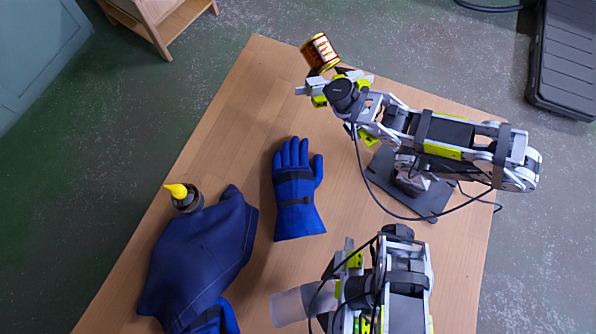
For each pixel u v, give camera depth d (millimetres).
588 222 1719
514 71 2129
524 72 2127
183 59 2132
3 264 1613
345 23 2282
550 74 1928
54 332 1503
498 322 1519
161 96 2012
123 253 957
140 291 916
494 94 2053
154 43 2007
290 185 1003
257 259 958
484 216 1021
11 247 1639
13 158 1824
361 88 883
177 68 2101
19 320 1529
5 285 1581
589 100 1873
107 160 1827
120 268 940
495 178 754
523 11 2353
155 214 1008
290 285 929
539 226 1705
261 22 2275
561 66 1958
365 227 1003
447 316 900
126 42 2184
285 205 979
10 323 1528
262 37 1312
